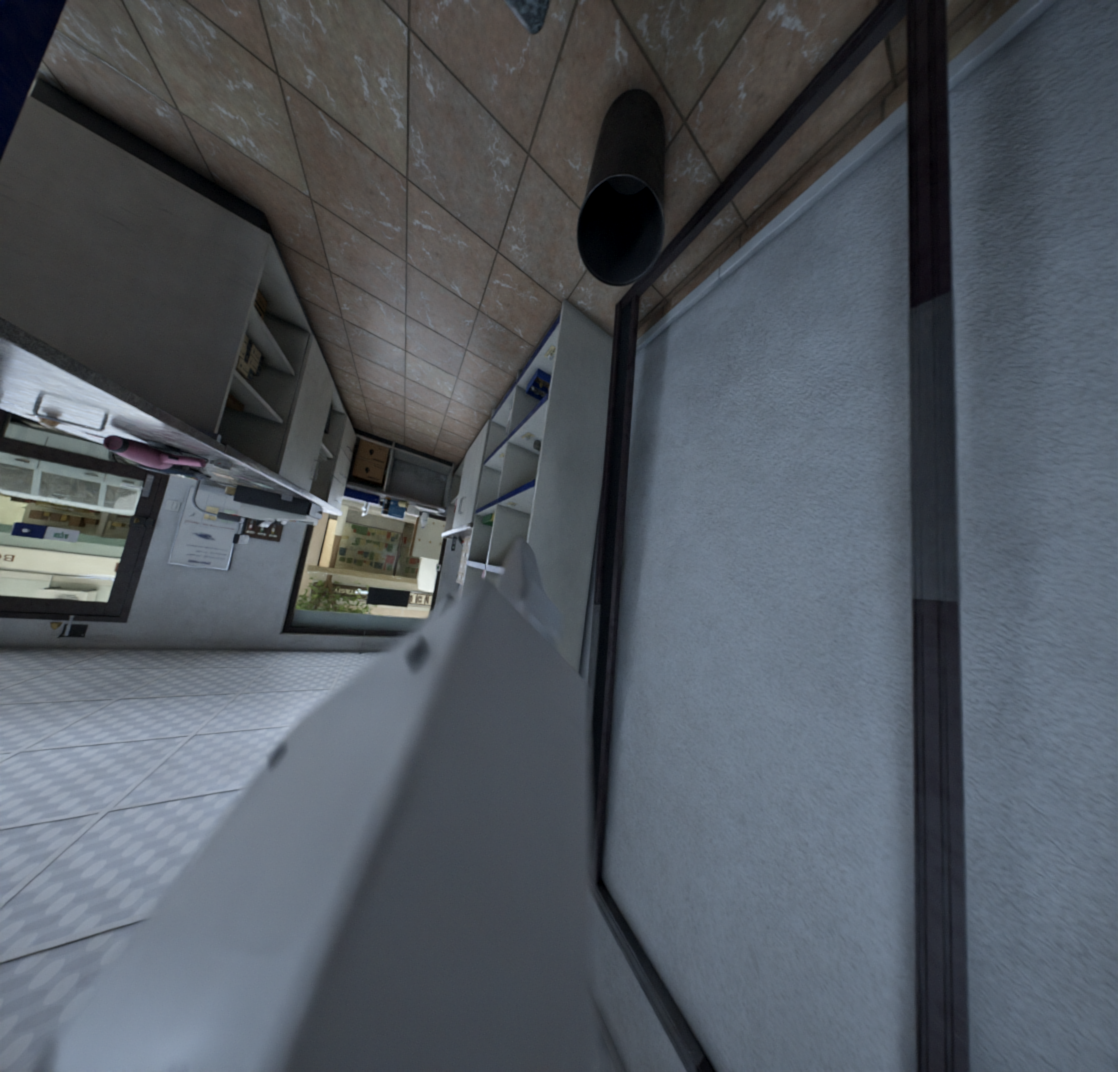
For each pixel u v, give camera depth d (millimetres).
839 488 630
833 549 622
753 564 757
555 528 1247
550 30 664
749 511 789
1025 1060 370
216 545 2915
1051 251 454
